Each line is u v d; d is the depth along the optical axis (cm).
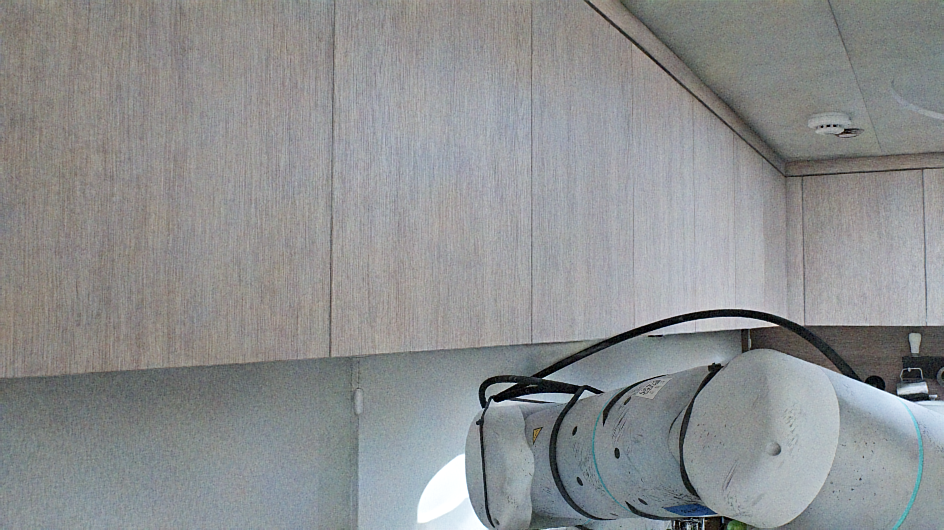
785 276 285.9
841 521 48.7
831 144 260.8
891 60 173.2
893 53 168.5
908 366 300.6
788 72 183.2
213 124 61.7
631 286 143.4
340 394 115.1
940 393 296.0
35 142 49.2
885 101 207.0
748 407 50.2
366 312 77.7
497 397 87.0
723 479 50.0
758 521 49.5
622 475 65.4
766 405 48.8
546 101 114.1
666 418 60.1
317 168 72.0
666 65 165.1
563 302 117.7
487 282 98.3
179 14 59.0
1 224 47.3
